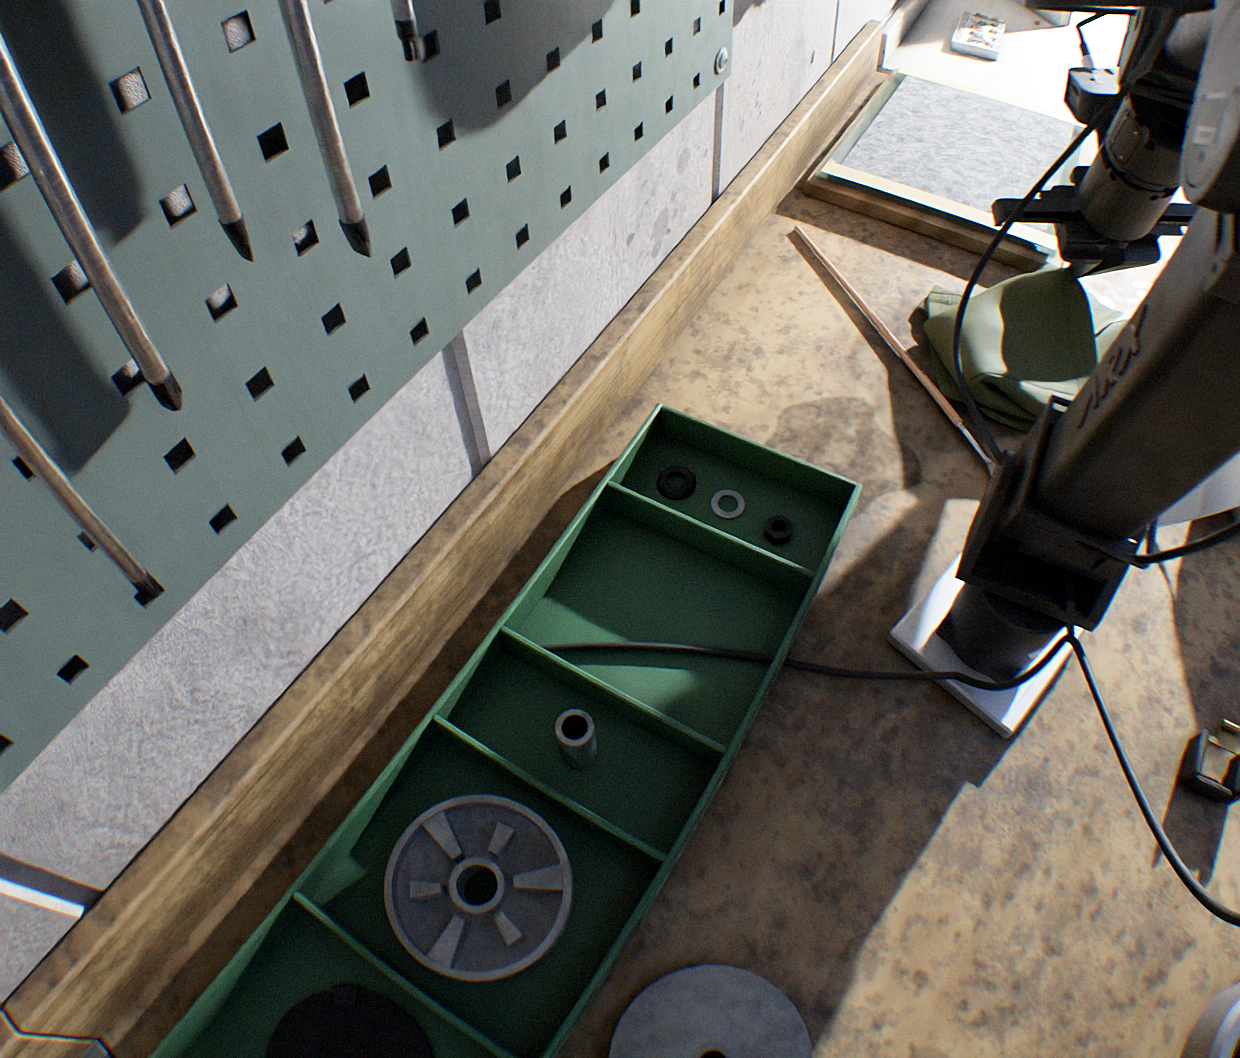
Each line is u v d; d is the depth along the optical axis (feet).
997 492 1.165
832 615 1.468
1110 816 1.090
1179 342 0.641
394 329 1.053
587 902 1.120
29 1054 0.811
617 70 1.308
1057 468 0.970
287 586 1.154
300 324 0.900
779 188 2.412
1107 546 0.968
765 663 1.401
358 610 1.347
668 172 1.813
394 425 1.254
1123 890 0.993
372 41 0.835
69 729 0.854
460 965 1.023
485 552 1.540
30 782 0.815
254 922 1.118
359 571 1.309
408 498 1.363
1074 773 1.161
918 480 1.674
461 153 1.041
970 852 1.101
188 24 0.640
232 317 0.808
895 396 1.857
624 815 1.222
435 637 1.486
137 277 0.691
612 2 1.217
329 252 0.900
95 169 0.616
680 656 1.431
